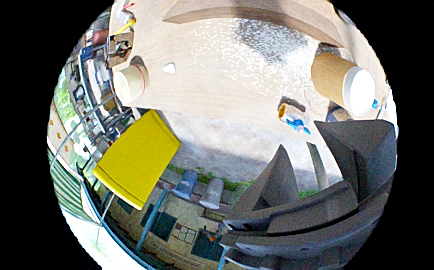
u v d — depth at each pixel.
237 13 0.087
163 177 2.785
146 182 1.150
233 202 2.046
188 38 0.153
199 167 2.240
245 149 1.490
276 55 0.142
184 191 2.058
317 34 0.062
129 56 0.186
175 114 1.396
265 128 0.265
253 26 0.114
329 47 0.077
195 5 0.071
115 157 0.840
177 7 0.074
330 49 0.079
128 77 0.173
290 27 0.087
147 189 1.133
